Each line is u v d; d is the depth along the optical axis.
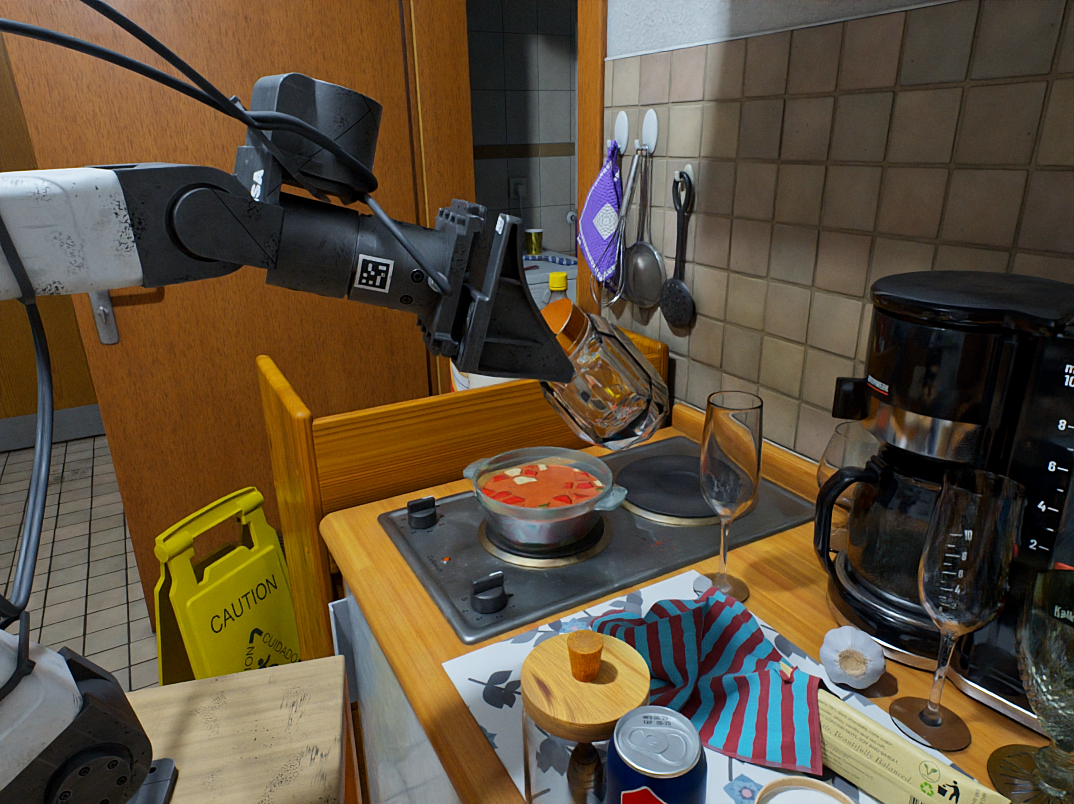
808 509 0.932
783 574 0.805
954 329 0.586
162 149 1.745
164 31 1.682
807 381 0.962
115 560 2.449
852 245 0.866
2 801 0.387
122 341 1.826
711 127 1.033
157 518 1.991
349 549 0.871
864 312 0.870
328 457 0.943
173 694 0.633
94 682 0.449
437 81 2.007
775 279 0.981
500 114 2.924
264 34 1.770
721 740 0.584
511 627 0.722
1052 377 0.526
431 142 2.047
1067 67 0.650
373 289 0.454
